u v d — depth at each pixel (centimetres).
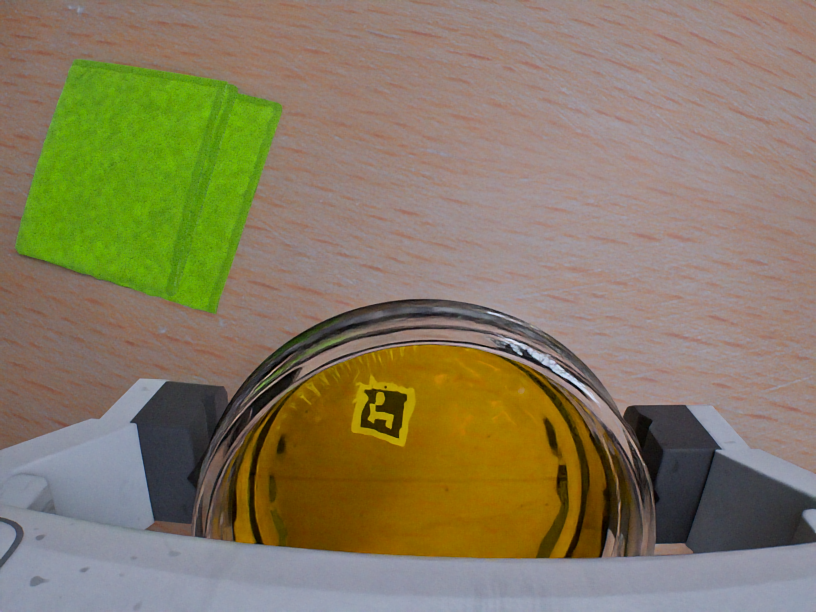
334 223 32.4
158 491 8.2
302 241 32.3
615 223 32.3
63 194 31.6
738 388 31.8
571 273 32.2
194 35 32.9
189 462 8.1
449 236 32.3
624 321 32.0
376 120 32.6
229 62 32.8
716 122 32.5
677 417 8.8
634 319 32.0
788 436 31.7
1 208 32.6
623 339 32.0
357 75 32.7
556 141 32.5
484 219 32.3
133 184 31.6
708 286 32.1
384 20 32.9
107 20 33.0
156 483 8.2
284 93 32.7
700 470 8.0
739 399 31.8
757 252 32.1
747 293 32.0
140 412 8.2
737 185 32.3
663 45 32.7
